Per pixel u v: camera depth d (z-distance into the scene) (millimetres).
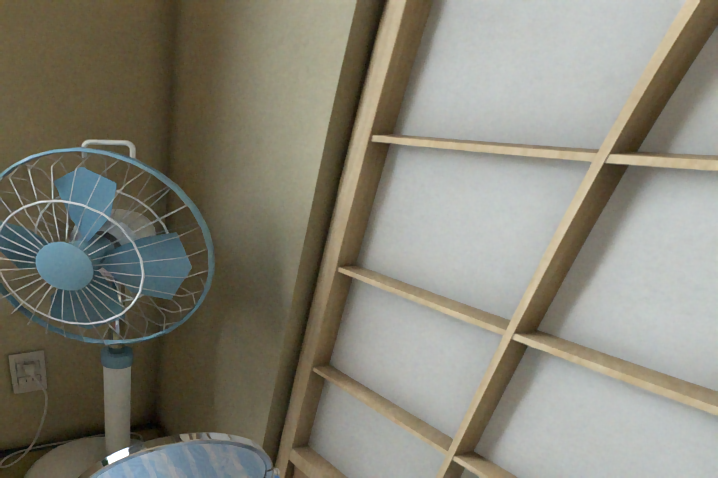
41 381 1252
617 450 513
